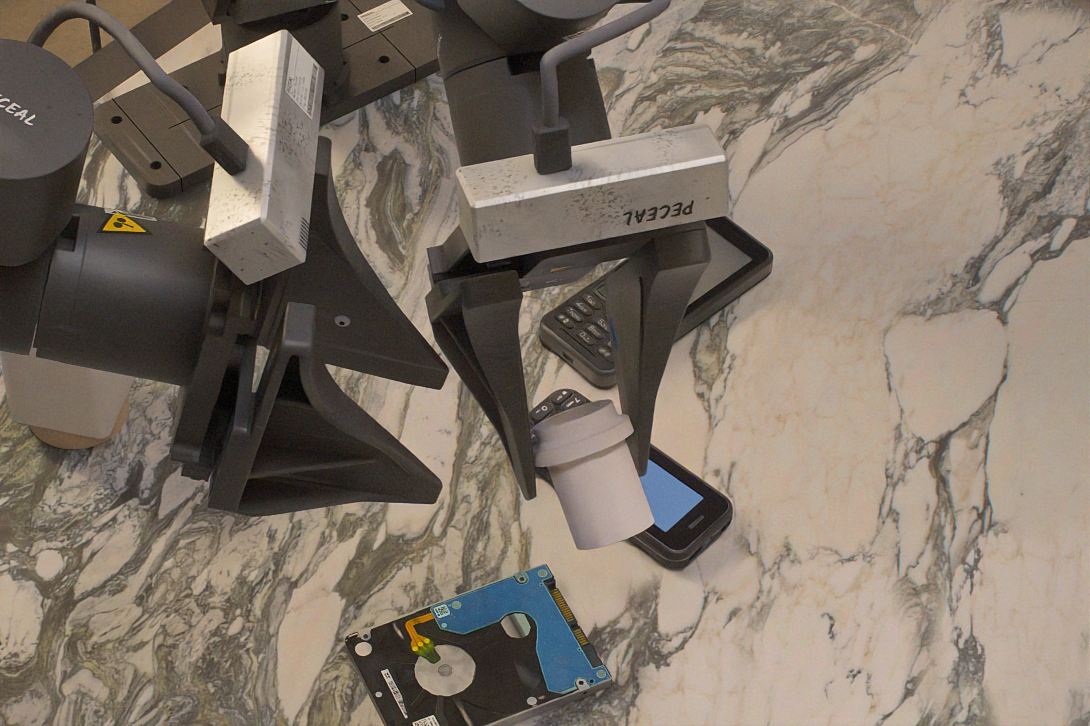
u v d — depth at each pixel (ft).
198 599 4.041
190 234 3.160
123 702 3.920
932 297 4.470
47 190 2.910
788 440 4.266
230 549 4.102
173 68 4.778
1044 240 4.560
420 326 4.402
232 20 4.499
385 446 3.223
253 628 4.009
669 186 3.025
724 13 4.907
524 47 3.178
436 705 3.905
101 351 3.127
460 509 4.162
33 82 2.938
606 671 3.948
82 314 3.096
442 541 4.122
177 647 3.984
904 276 4.499
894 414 4.306
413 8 4.844
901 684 3.973
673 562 4.074
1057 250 4.546
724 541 4.135
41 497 4.157
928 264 4.518
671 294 3.257
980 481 4.222
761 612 4.051
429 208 4.573
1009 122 4.742
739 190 4.618
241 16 4.381
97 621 4.011
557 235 3.025
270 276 3.115
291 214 2.925
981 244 4.551
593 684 3.933
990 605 4.069
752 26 4.886
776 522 4.161
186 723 3.900
